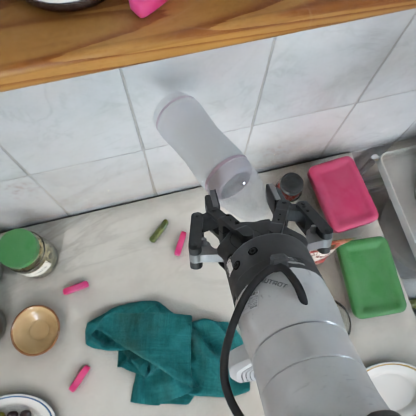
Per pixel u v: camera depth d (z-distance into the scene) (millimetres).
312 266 317
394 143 1025
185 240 920
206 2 271
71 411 812
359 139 939
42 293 880
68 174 743
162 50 271
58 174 733
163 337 832
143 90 562
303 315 269
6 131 573
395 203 966
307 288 287
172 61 520
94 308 872
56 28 264
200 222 401
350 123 841
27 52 258
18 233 795
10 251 785
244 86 614
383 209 1143
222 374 283
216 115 675
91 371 835
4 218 859
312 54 581
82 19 266
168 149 748
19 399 805
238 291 317
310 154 952
